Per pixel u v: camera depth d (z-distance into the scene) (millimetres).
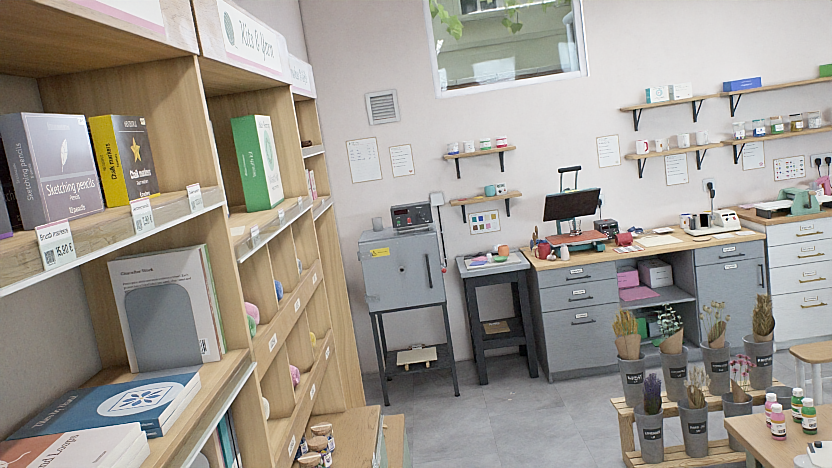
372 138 4982
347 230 5091
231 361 1281
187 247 1301
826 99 4937
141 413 1003
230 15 1535
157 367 1286
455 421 4214
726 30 4864
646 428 3112
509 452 3735
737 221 4575
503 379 4760
